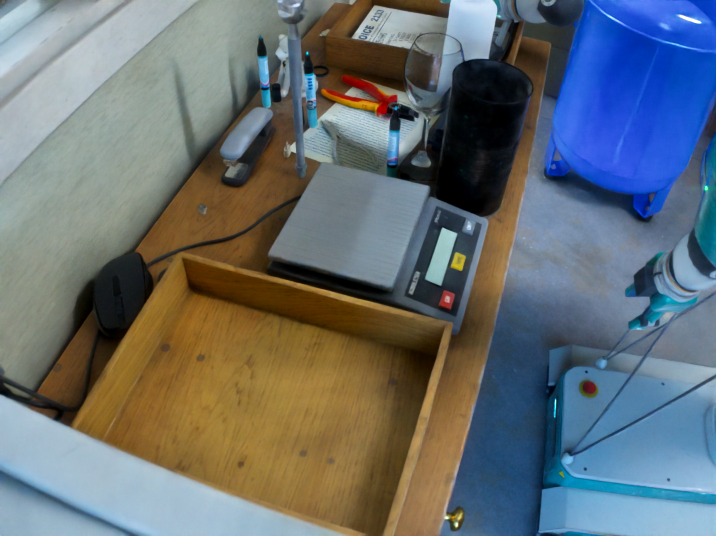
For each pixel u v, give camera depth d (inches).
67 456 14.19
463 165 30.67
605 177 75.76
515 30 46.29
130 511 13.37
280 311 28.74
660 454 50.04
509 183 35.47
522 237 79.34
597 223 81.34
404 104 40.45
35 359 27.23
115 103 28.47
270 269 29.09
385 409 25.66
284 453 24.28
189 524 13.25
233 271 27.54
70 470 13.95
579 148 76.15
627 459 49.88
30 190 24.28
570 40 92.80
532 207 83.11
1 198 22.66
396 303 27.85
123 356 24.79
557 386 56.97
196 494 13.74
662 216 82.63
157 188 34.61
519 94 30.05
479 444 60.40
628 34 61.77
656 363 59.31
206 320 28.54
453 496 56.77
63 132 25.36
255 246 31.96
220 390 26.12
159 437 24.55
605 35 64.45
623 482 48.67
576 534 51.07
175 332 28.06
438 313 27.94
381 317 26.59
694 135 69.80
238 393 26.05
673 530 47.66
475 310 29.41
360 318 27.13
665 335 69.08
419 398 26.02
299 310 28.17
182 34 32.35
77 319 30.01
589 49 67.89
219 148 37.28
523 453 59.66
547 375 62.73
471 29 34.77
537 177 87.30
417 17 47.26
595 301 72.48
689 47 59.11
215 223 33.03
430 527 22.51
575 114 74.40
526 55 45.53
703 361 66.54
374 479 23.59
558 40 93.59
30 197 24.39
